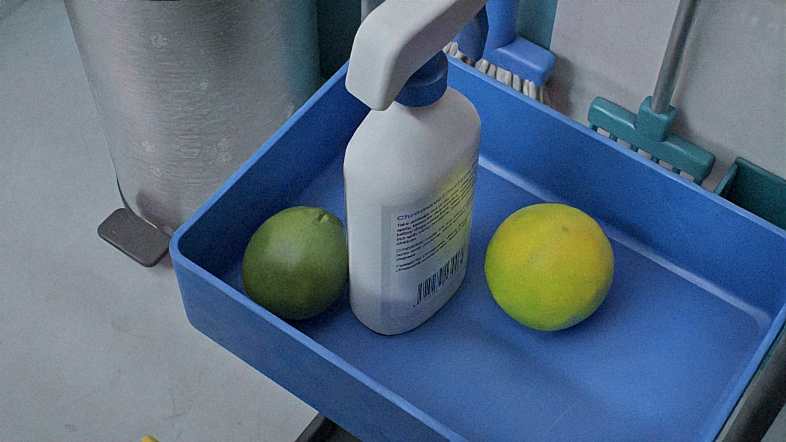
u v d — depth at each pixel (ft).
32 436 4.369
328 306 2.265
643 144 3.913
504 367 2.253
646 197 2.303
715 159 3.930
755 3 3.380
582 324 2.311
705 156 3.814
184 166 4.348
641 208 2.337
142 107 4.111
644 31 3.723
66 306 4.700
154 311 4.690
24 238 4.890
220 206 2.200
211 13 3.730
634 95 3.955
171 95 4.020
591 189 2.393
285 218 2.207
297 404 4.458
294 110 4.369
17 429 4.385
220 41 3.841
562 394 2.220
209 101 4.057
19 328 4.638
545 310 2.156
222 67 3.941
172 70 3.914
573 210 2.196
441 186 1.951
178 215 4.630
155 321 4.664
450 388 2.225
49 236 4.897
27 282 4.764
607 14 3.770
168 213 4.643
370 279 2.131
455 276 2.272
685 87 3.783
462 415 2.193
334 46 4.850
